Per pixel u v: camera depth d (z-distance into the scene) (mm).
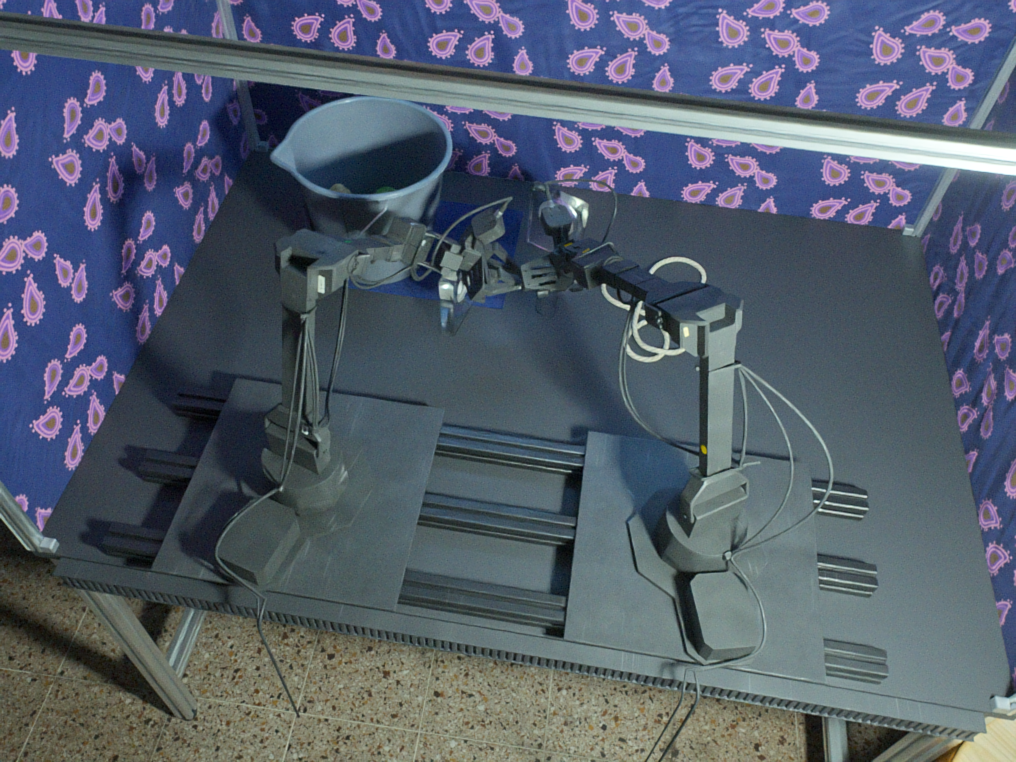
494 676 2172
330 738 2068
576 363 1670
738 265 1851
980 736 1454
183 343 1669
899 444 1577
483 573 1394
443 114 1898
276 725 2083
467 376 1642
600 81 1776
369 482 1427
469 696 2140
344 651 2199
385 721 2097
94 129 1398
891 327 1754
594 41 1711
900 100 1705
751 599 1331
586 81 1781
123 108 1473
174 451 1518
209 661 2173
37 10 1220
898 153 599
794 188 1901
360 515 1399
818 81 1702
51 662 2159
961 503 1504
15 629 2208
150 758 2029
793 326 1748
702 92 1759
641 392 1631
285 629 2230
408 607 1354
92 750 2036
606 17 1670
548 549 1424
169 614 2245
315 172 1737
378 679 2158
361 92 630
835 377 1669
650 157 1898
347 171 1800
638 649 1277
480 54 1773
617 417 1594
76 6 1306
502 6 1686
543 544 1423
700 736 2099
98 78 1389
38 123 1257
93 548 1399
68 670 2148
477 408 1596
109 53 641
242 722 2085
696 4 1623
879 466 1546
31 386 1332
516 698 2140
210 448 1469
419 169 1781
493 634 1335
